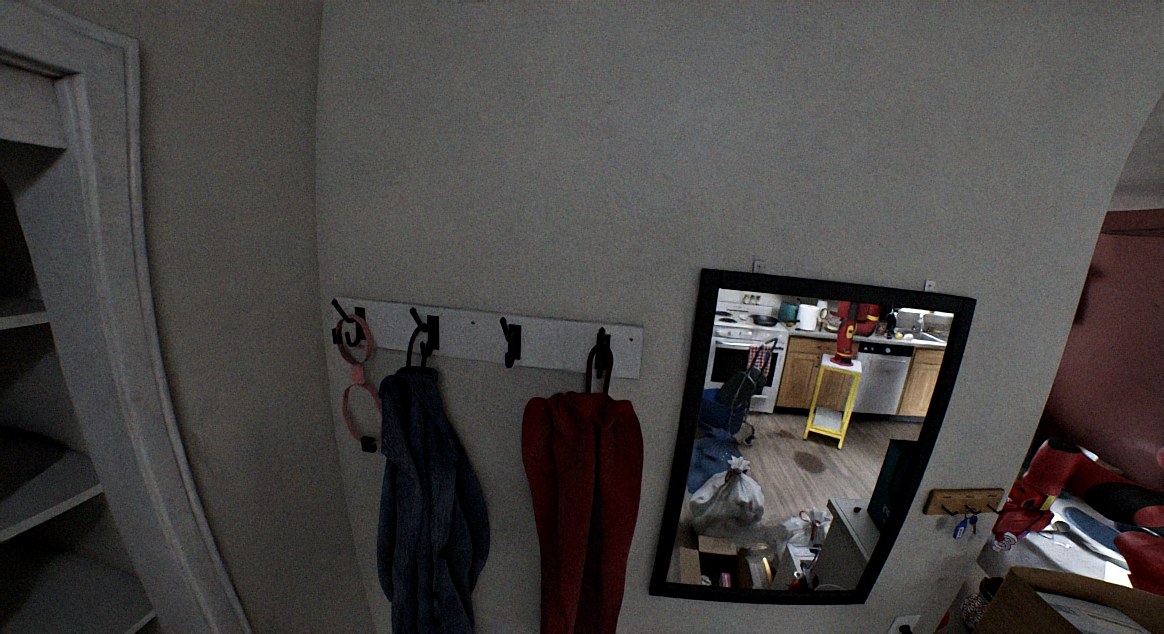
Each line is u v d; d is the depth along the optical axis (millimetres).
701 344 656
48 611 581
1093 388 2653
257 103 549
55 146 306
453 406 771
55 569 645
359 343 751
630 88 606
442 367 756
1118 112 486
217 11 437
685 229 642
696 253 648
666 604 814
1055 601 608
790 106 578
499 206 675
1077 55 478
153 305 426
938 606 733
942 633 799
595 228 661
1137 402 2381
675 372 695
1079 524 2191
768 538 730
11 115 282
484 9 606
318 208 722
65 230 340
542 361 705
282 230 647
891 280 610
